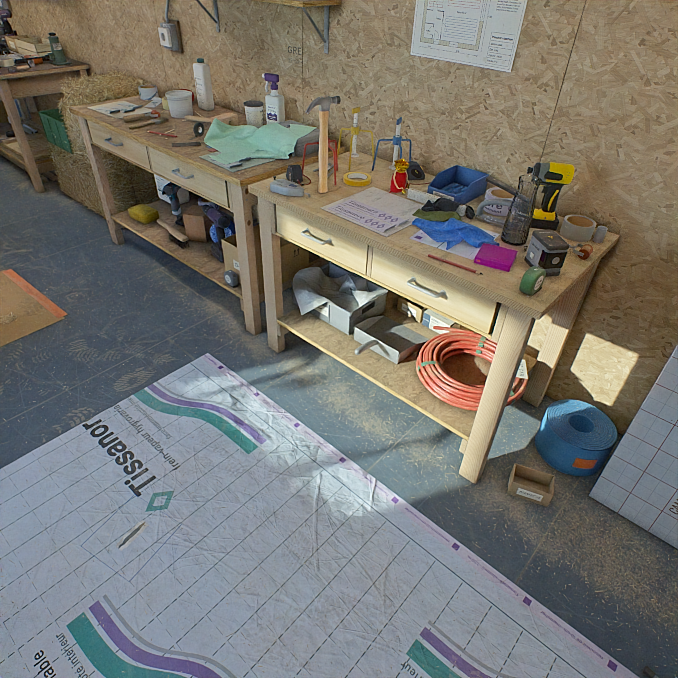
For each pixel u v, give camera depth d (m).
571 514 1.715
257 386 2.158
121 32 3.107
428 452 1.906
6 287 2.690
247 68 2.502
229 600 1.451
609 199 1.641
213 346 2.361
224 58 2.582
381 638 1.386
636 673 1.340
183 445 1.892
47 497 1.698
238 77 2.576
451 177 1.922
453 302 1.487
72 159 3.308
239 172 1.979
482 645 1.380
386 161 2.138
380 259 1.612
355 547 1.591
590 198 1.680
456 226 1.573
